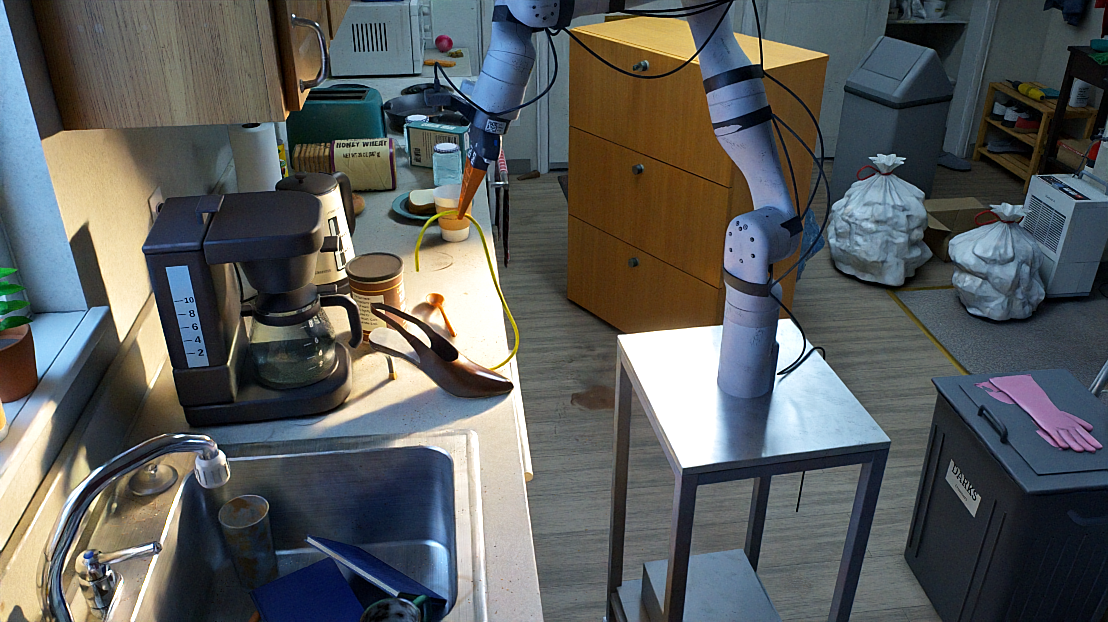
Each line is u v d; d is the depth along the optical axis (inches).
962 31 206.22
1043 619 80.15
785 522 99.96
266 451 53.34
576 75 125.48
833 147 203.20
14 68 45.11
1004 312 137.14
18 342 42.76
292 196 55.47
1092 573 77.60
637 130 118.80
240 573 52.06
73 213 50.76
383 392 59.00
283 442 54.01
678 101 111.12
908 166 166.92
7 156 47.22
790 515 100.96
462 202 54.30
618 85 119.11
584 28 123.52
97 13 47.07
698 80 107.38
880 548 96.34
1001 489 75.39
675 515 57.08
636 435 113.97
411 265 75.47
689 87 108.91
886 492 104.34
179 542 49.13
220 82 49.60
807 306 143.76
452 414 56.87
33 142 47.03
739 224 56.01
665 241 121.03
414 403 57.91
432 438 54.54
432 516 56.00
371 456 53.75
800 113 111.72
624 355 66.84
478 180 53.40
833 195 178.14
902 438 113.40
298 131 92.43
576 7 50.05
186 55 48.68
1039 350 132.05
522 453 65.39
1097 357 130.33
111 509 48.69
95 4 46.84
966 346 133.04
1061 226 139.63
